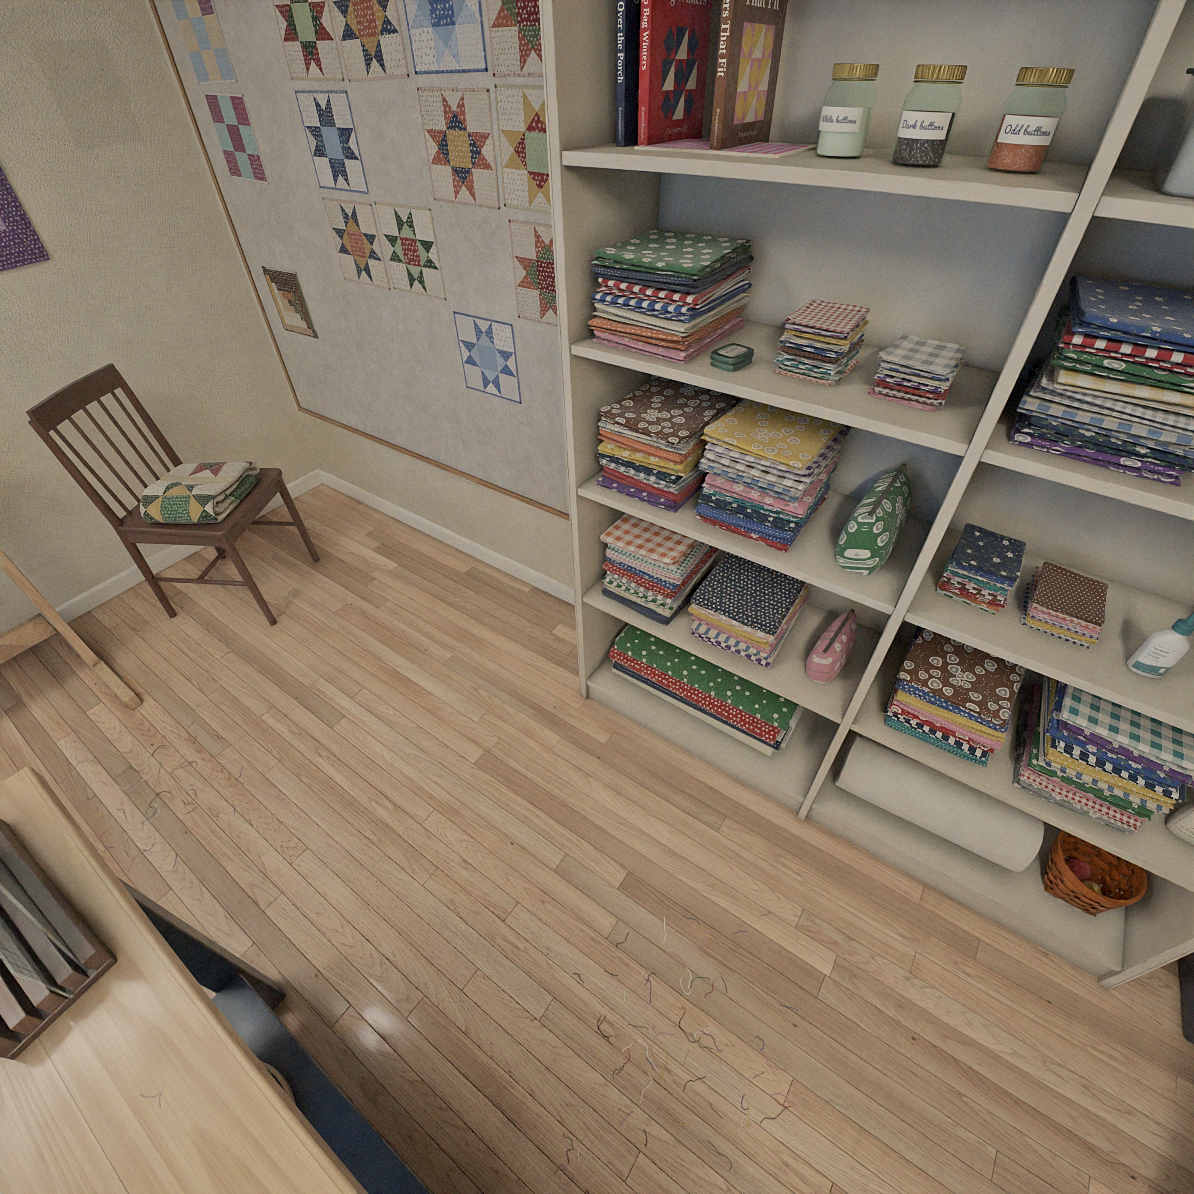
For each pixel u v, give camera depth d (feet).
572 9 2.795
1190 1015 4.088
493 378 5.950
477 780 5.752
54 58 5.433
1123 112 1.880
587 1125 3.836
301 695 6.545
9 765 5.892
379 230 5.676
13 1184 1.567
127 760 5.941
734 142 3.027
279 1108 1.713
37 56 5.333
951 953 4.555
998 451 2.742
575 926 4.764
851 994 4.371
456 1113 3.887
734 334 3.922
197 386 7.719
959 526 4.103
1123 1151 3.639
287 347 7.922
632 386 4.689
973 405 3.106
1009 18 2.587
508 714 6.327
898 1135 3.757
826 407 3.096
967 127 2.896
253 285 7.495
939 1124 3.790
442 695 6.525
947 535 4.077
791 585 4.803
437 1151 3.741
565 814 5.482
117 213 6.329
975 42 2.699
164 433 7.606
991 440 2.821
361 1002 4.373
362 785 5.723
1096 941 4.293
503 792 5.655
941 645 4.203
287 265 6.860
